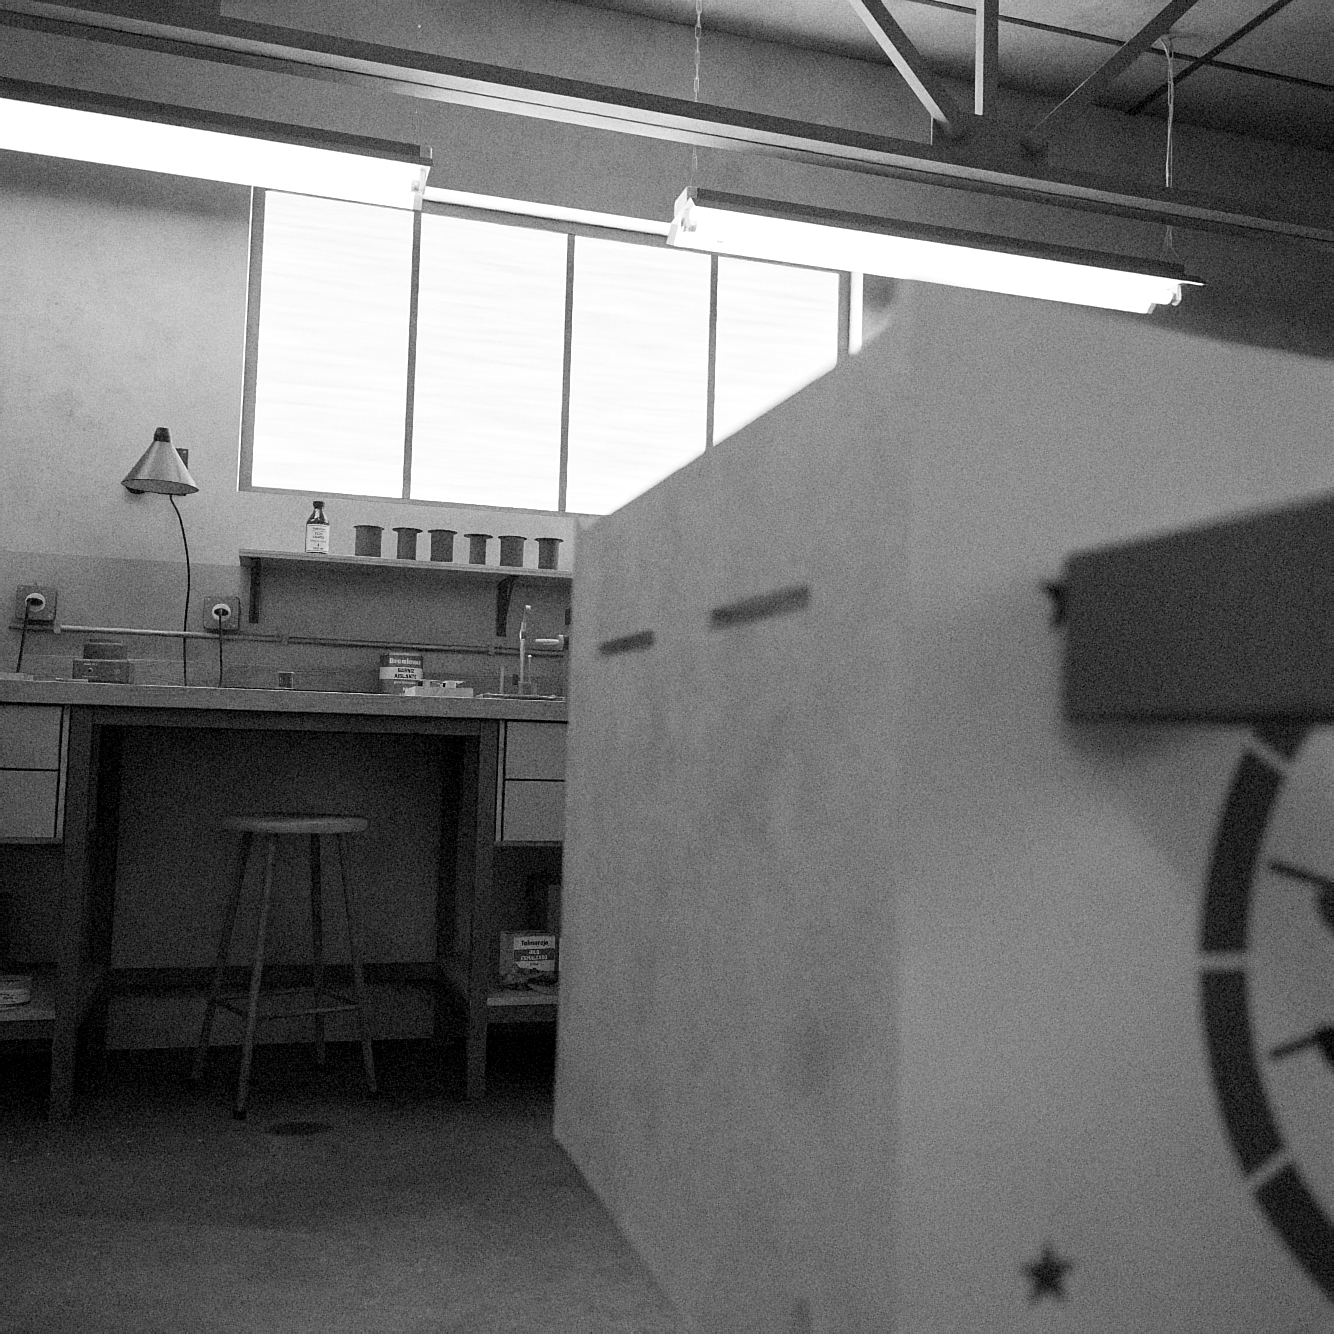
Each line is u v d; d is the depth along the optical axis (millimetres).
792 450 592
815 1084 536
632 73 3873
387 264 3737
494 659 3660
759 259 4062
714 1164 648
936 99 3319
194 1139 2598
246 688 2825
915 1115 469
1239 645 395
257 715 2840
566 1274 1982
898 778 477
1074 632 477
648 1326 1811
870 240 3598
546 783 3006
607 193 3830
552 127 3791
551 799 3007
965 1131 474
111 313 3413
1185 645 419
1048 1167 483
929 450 484
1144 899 501
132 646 3385
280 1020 3444
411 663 3439
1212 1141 505
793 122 3235
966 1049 476
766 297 4078
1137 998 498
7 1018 2662
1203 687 410
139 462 3044
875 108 4105
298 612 3511
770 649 607
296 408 3642
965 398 490
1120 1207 491
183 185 3482
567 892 985
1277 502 530
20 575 3316
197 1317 1801
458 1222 2185
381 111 3648
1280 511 382
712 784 677
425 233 3774
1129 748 503
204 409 3468
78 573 3356
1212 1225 503
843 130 3275
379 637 3571
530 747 2999
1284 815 523
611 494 3897
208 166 3184
